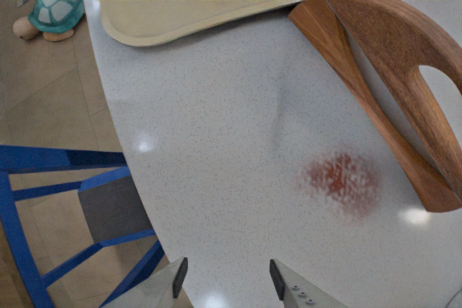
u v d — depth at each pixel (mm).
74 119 1108
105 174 969
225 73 220
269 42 223
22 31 997
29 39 1117
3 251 183
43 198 1077
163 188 212
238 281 210
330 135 220
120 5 209
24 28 996
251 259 212
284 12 225
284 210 215
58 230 1072
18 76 1104
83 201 847
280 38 223
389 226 218
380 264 216
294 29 225
